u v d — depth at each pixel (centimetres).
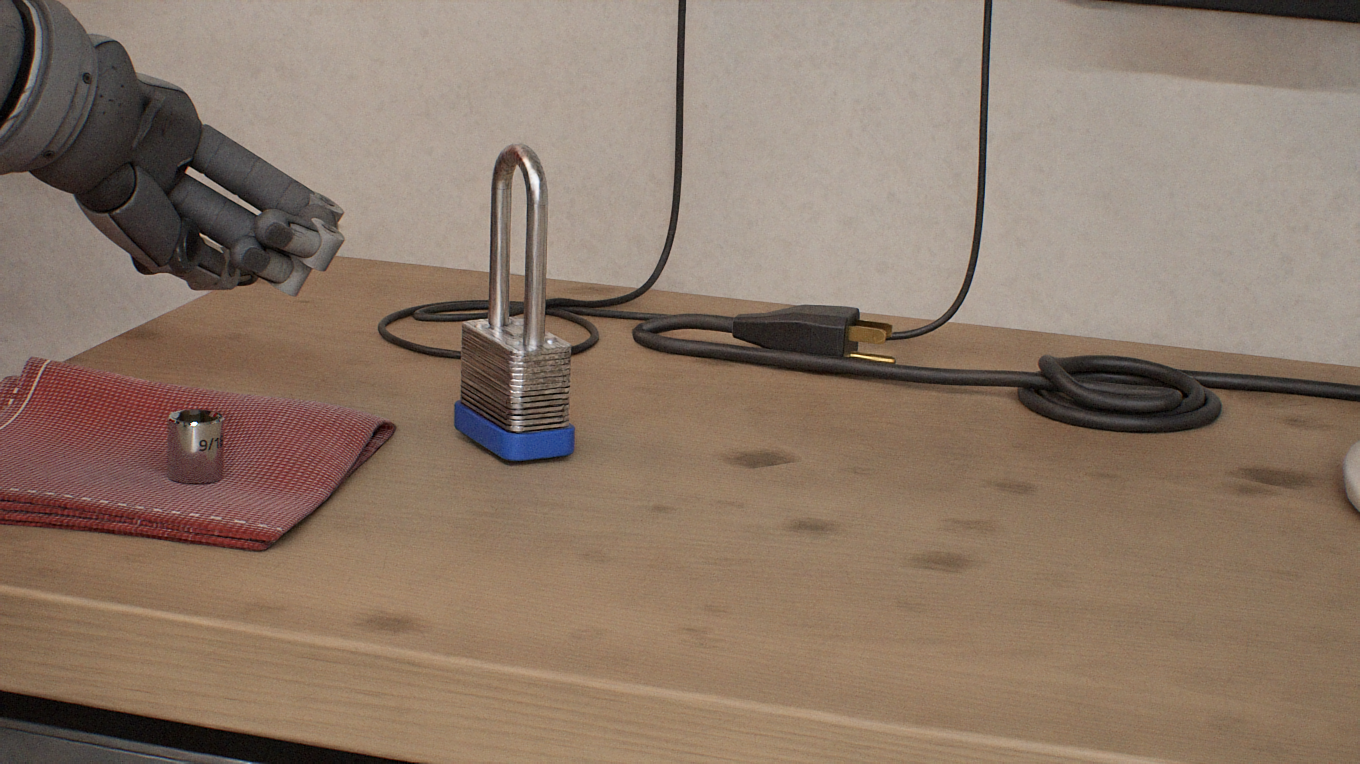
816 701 82.8
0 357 146.2
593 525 98.3
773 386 117.2
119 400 106.1
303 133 137.8
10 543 93.8
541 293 104.0
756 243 132.1
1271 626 90.4
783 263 131.9
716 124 131.3
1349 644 88.9
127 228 102.6
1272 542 99.0
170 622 87.9
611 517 99.2
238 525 94.7
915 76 127.8
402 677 85.9
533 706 84.7
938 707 82.7
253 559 93.3
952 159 128.2
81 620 89.0
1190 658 87.3
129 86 98.3
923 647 87.6
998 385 116.0
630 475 104.2
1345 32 121.4
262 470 100.5
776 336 120.1
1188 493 104.5
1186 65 123.9
